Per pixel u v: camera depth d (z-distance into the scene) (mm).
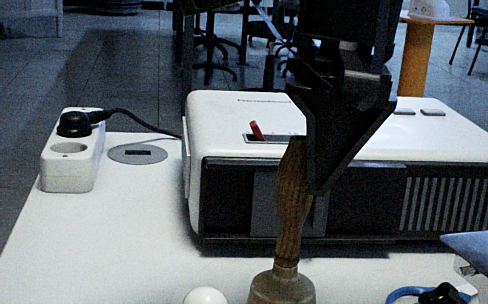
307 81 365
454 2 7865
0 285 525
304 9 372
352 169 570
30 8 5397
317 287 552
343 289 552
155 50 5362
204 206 579
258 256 597
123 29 6233
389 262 601
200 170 578
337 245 627
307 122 374
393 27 370
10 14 5303
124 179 750
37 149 3000
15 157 2888
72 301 510
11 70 4408
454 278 581
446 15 3055
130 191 718
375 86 311
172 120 3557
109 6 6950
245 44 4972
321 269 581
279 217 427
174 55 5217
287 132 627
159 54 5218
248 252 603
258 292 439
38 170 2762
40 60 4749
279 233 433
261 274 455
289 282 439
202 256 590
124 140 878
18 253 575
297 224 425
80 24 6352
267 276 447
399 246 633
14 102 3694
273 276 443
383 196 594
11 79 4178
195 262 579
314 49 386
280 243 434
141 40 5748
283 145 590
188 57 3479
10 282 530
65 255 577
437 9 3027
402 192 594
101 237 613
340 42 361
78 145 739
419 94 3233
